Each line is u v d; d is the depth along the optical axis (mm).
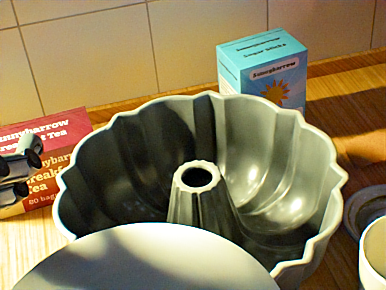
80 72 739
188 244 296
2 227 646
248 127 640
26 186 338
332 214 508
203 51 763
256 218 610
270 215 615
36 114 759
